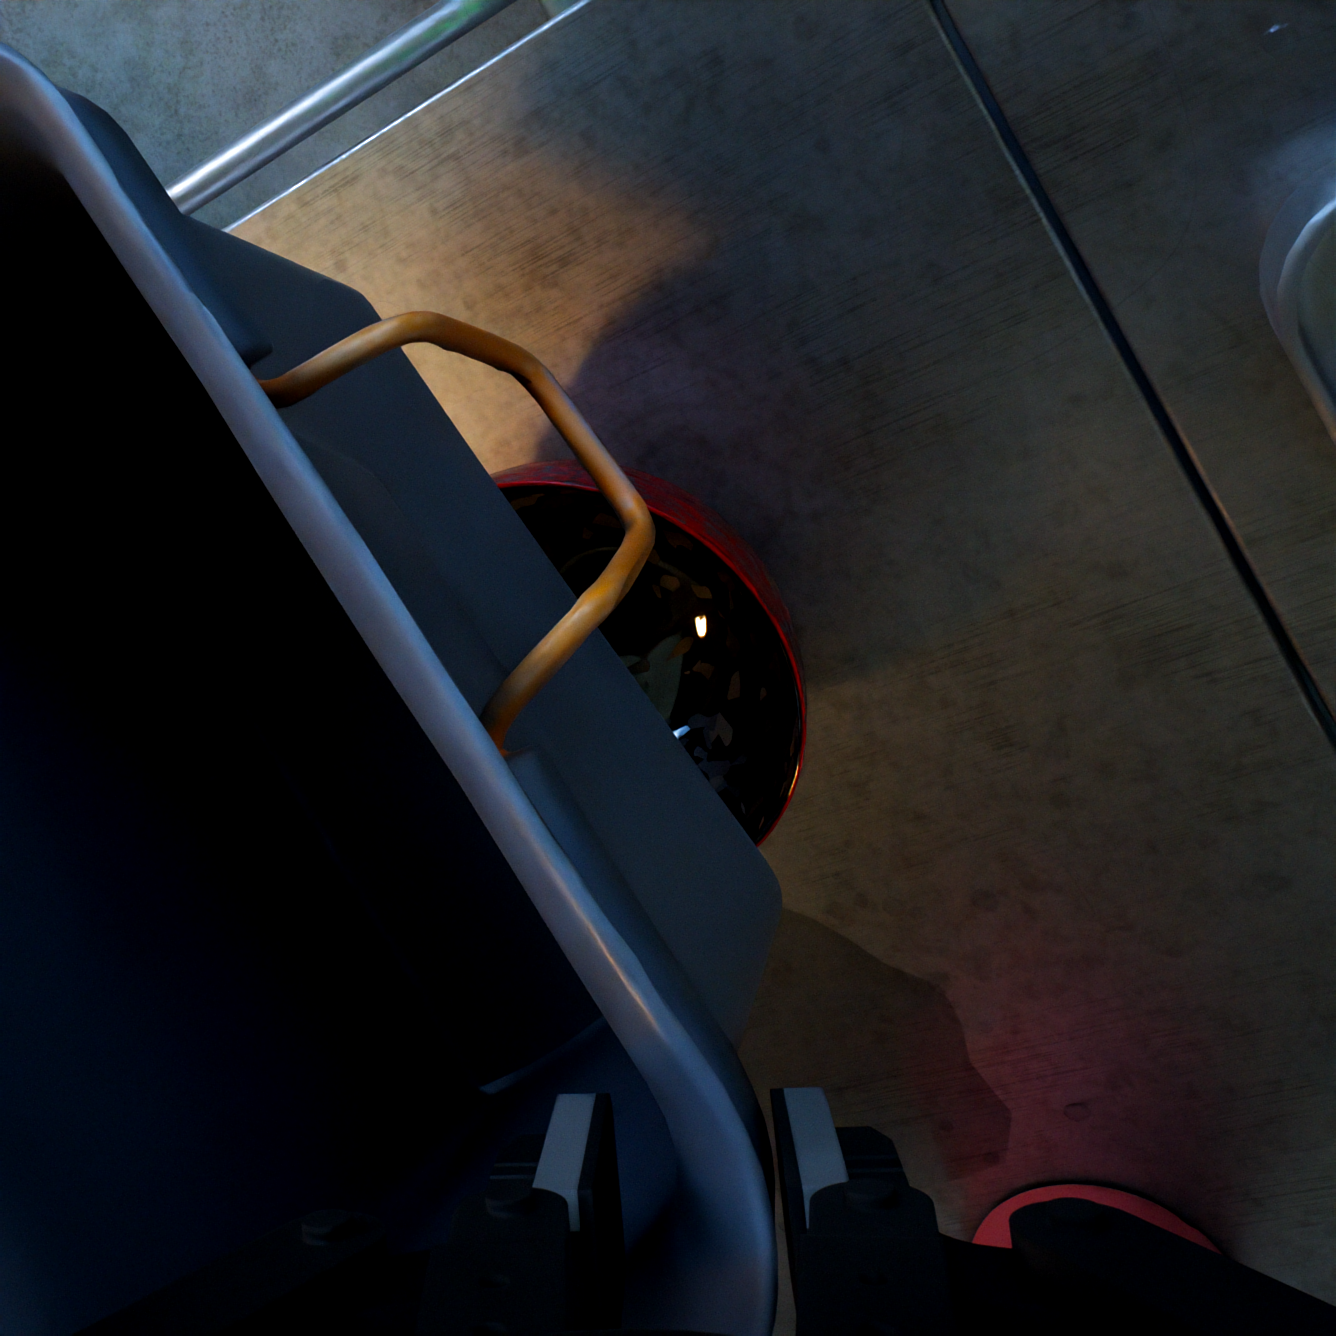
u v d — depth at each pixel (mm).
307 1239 149
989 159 365
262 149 687
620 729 280
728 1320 165
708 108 385
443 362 434
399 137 417
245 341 209
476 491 307
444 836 325
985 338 379
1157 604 385
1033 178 936
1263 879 398
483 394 433
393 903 328
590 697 279
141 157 225
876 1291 118
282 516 345
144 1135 248
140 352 311
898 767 424
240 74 1427
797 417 403
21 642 304
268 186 1454
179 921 287
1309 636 374
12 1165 229
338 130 1410
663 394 414
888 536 404
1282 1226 428
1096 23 348
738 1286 164
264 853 319
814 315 392
